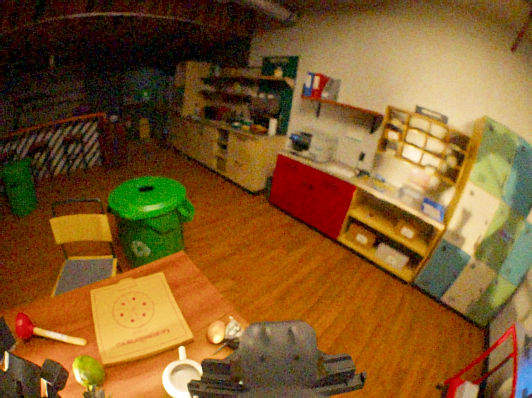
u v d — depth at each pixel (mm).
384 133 1923
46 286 1150
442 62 1253
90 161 3513
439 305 1460
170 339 511
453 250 1315
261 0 1810
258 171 3002
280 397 69
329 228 2303
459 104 1283
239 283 1708
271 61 2879
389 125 1977
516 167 706
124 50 3593
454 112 1359
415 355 1033
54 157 2888
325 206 2281
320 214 2354
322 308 1535
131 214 1170
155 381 406
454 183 1429
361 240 2132
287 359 103
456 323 1201
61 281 844
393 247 1938
